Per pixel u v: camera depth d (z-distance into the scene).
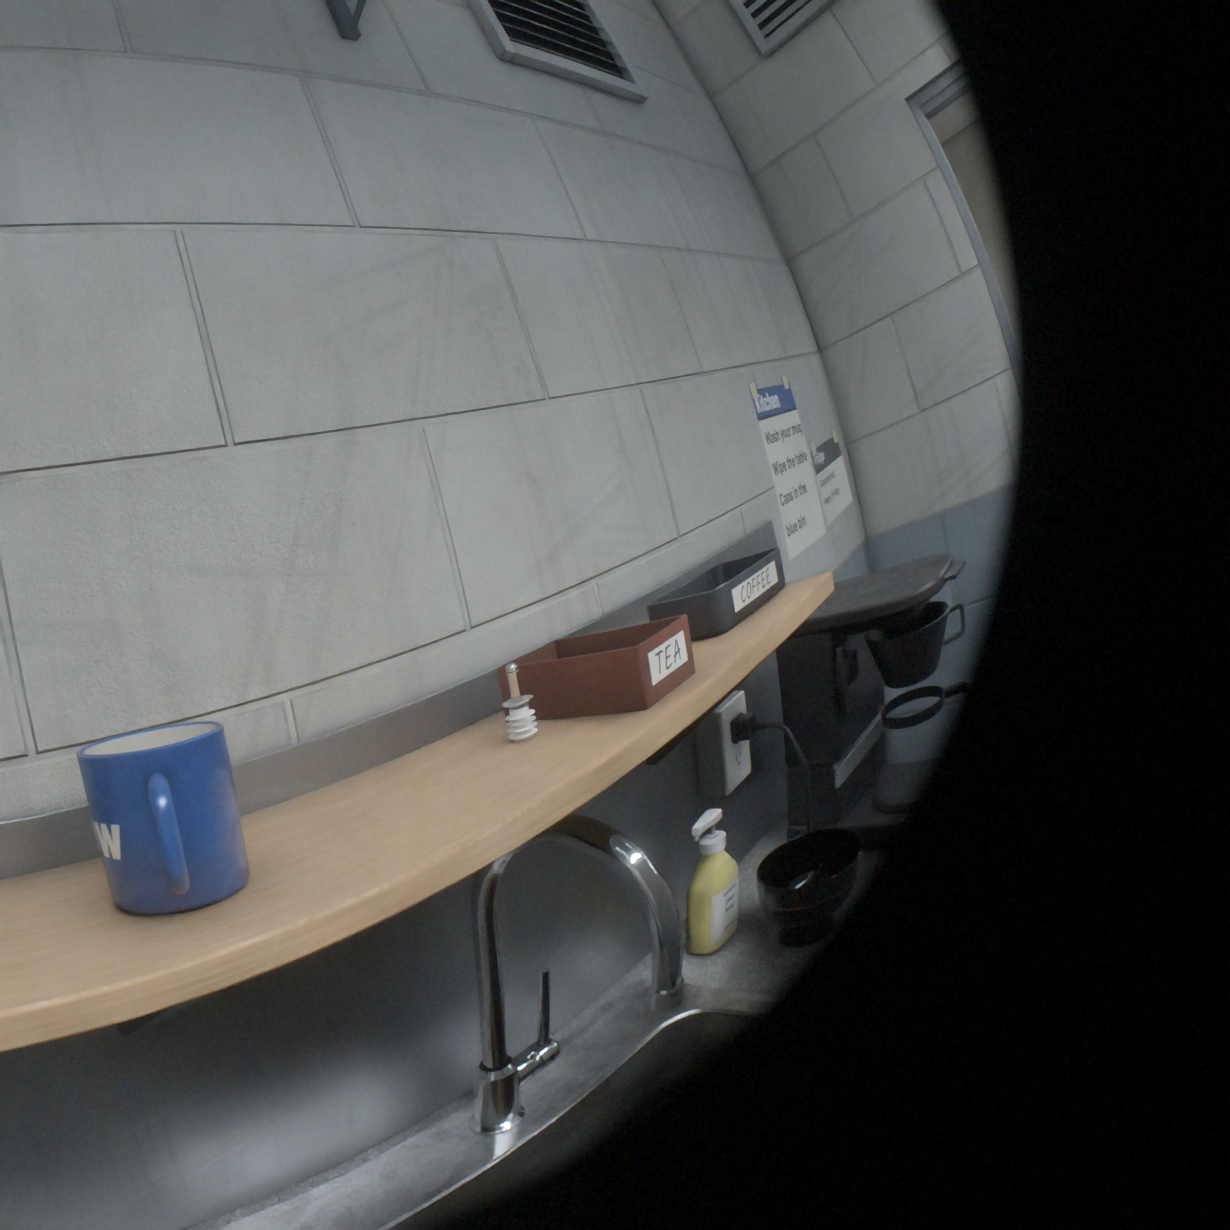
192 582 0.591
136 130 0.720
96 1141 0.396
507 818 0.358
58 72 0.716
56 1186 0.369
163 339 0.653
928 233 0.867
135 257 0.671
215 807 0.374
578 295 0.867
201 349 0.661
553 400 0.788
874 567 1.017
